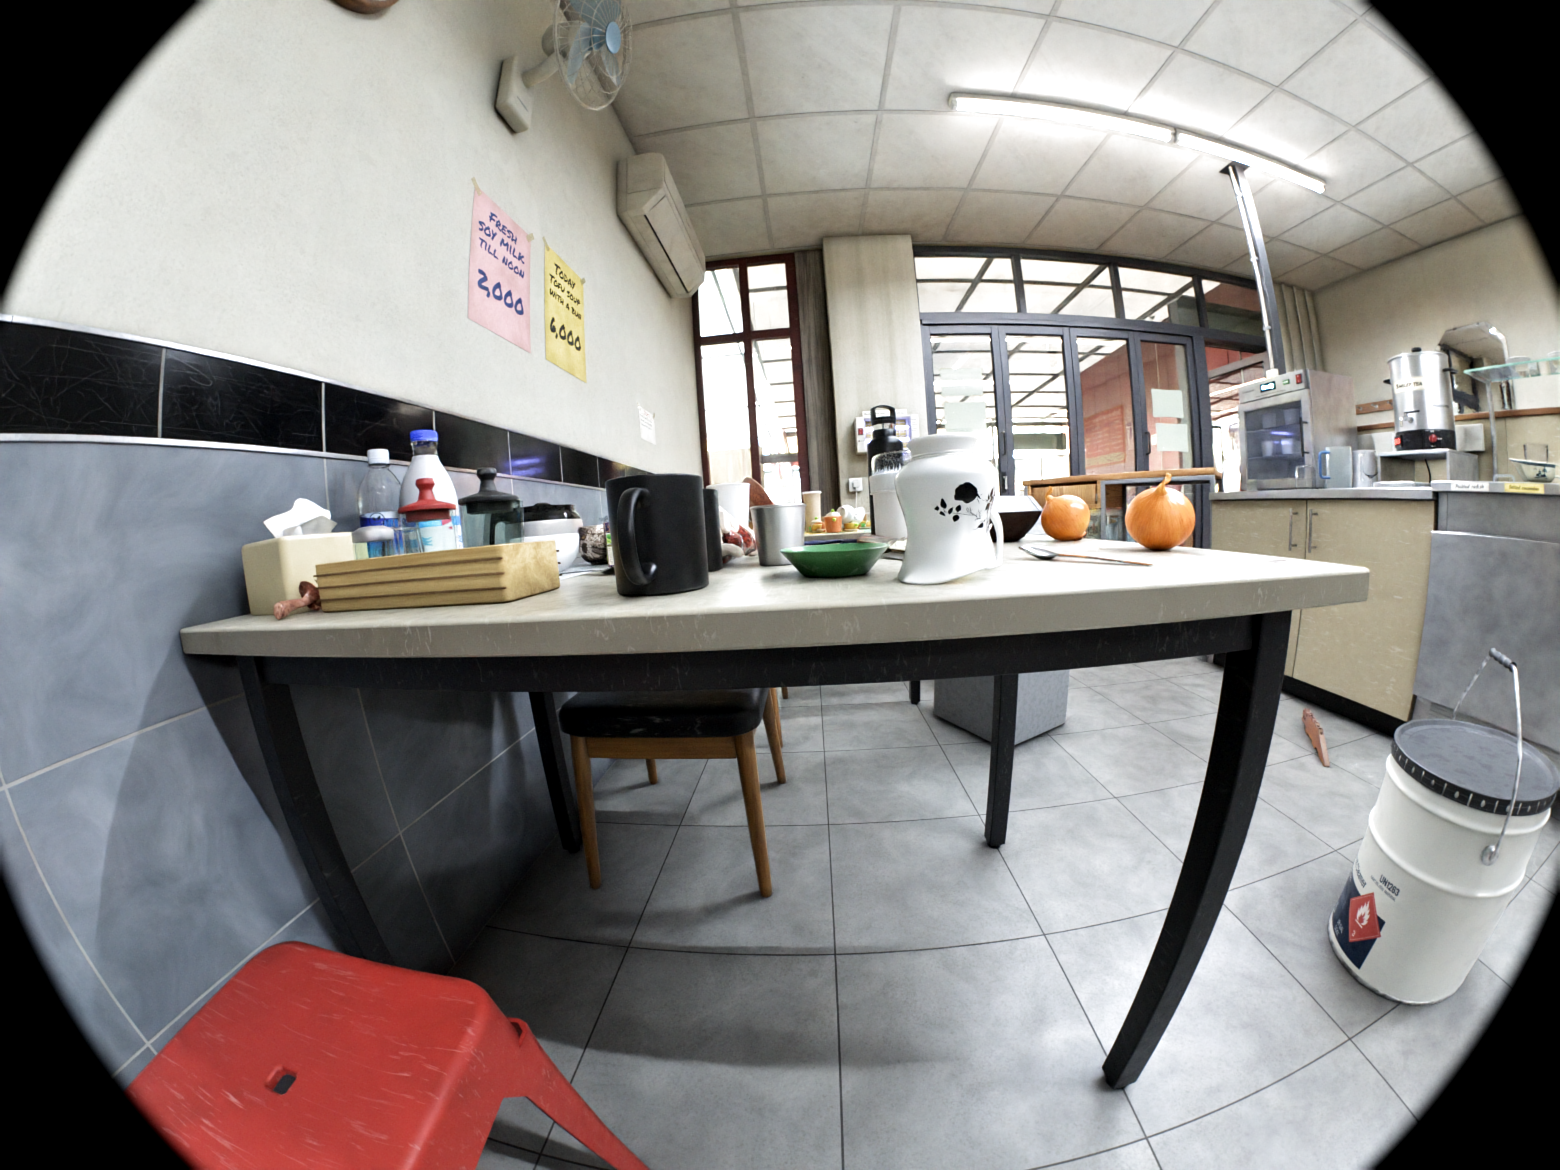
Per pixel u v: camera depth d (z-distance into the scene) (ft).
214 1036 0.488
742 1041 1.892
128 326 0.781
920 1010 1.992
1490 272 3.024
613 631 0.970
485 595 1.217
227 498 1.317
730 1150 1.331
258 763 1.375
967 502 1.035
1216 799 1.143
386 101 1.690
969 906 2.680
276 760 1.278
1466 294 3.884
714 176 6.843
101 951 0.478
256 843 1.278
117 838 0.706
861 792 4.169
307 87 1.158
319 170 1.445
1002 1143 1.229
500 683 1.181
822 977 2.272
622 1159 1.080
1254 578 0.871
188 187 0.822
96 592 0.775
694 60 4.357
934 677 1.107
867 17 3.753
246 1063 0.473
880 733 5.352
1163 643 1.059
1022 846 3.176
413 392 2.413
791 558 1.340
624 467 5.796
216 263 1.084
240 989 0.658
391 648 1.016
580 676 1.162
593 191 4.712
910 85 4.876
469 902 2.496
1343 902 1.571
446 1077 0.645
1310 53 2.206
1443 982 0.764
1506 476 2.159
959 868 3.049
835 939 2.543
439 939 2.166
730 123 5.605
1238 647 1.046
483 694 2.975
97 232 0.514
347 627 1.022
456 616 1.039
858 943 2.496
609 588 1.413
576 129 4.101
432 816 2.350
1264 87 3.199
